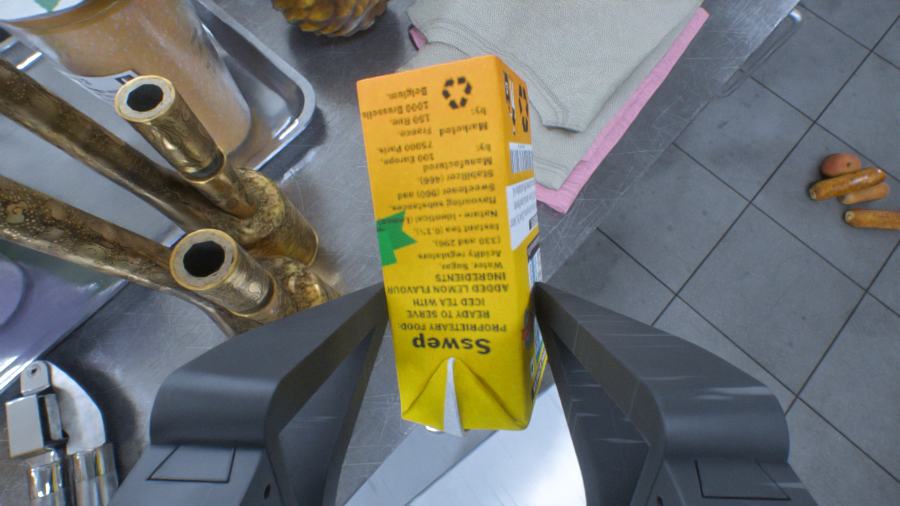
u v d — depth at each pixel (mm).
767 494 63
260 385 72
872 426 1153
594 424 105
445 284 123
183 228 221
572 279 1247
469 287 121
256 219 241
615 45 355
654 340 90
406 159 119
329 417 107
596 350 93
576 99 337
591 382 114
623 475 96
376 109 119
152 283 154
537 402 437
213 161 195
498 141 111
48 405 264
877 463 1129
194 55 253
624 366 80
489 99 109
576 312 110
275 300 186
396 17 387
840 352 1208
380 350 303
